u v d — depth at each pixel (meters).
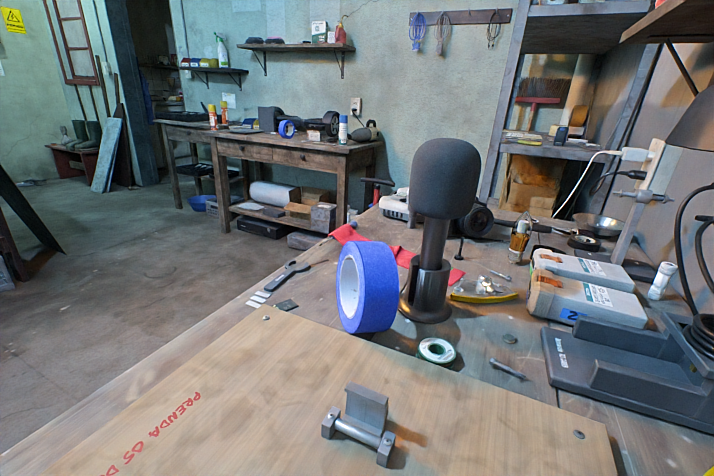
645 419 0.337
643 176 0.756
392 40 2.190
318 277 0.564
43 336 1.518
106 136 3.564
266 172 3.012
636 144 0.973
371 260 0.383
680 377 0.371
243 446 0.271
